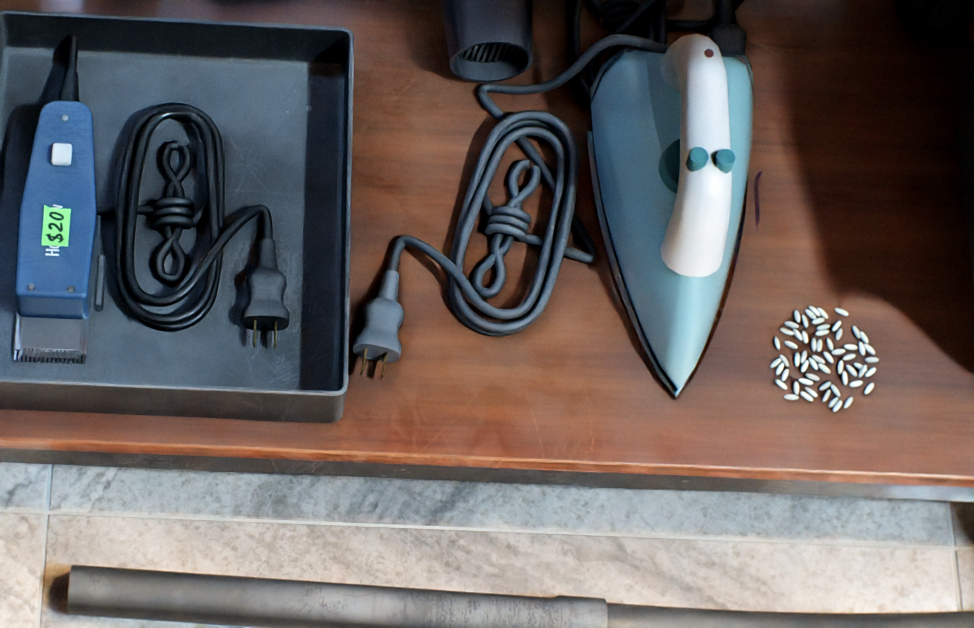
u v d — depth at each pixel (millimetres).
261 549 1510
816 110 1539
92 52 1515
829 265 1488
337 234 1469
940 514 1553
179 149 1489
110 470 1527
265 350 1430
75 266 1408
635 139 1441
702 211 1371
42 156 1440
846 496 1463
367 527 1522
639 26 1553
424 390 1430
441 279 1465
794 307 1473
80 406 1396
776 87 1545
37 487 1518
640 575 1520
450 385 1433
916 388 1453
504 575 1513
